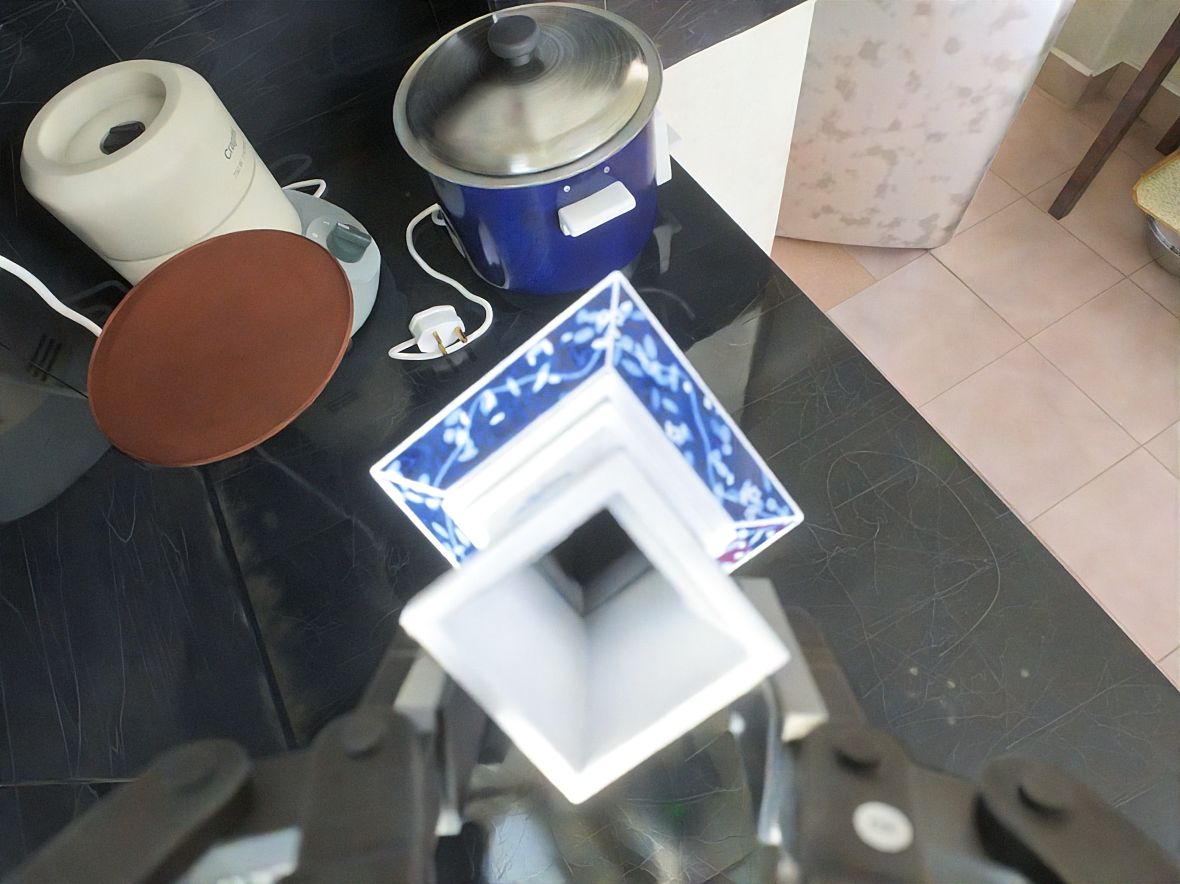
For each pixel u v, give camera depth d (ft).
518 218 1.788
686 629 0.333
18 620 1.107
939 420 4.579
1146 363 4.572
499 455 0.450
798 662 0.309
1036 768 0.242
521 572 0.373
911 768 0.244
